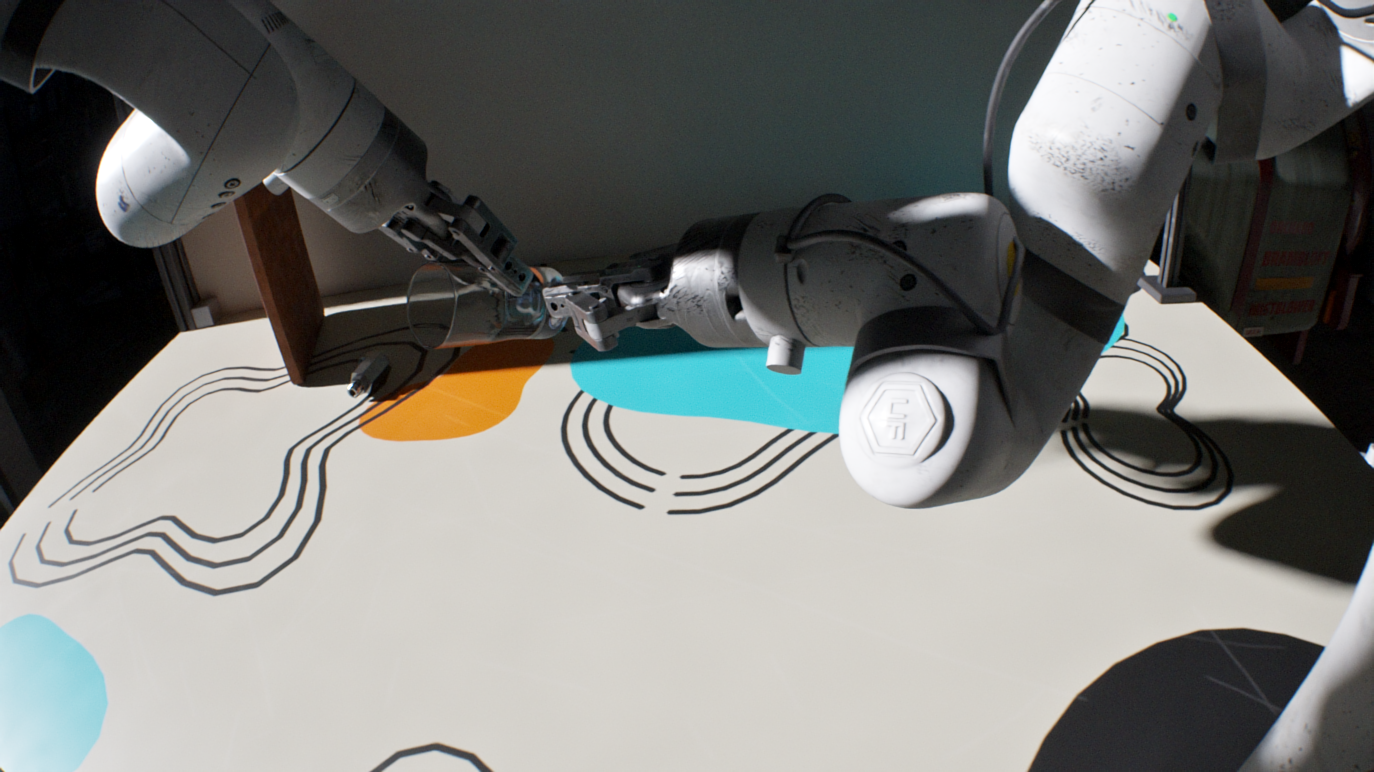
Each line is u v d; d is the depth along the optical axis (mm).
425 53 848
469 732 384
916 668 397
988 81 877
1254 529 434
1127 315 733
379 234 977
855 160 940
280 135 275
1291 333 1485
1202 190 1147
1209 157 330
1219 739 305
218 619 464
